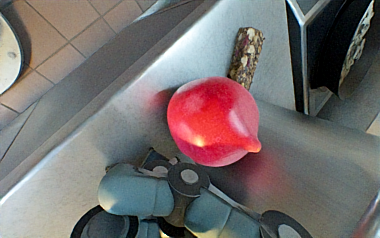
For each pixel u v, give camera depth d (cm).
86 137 15.0
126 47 41.4
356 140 15.0
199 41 18.1
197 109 12.0
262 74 26.8
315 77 39.2
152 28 40.0
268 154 16.0
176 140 14.1
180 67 17.9
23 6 66.7
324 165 13.4
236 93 12.3
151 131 18.7
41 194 14.6
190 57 18.2
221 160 12.8
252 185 15.0
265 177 14.8
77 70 64.9
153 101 17.5
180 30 17.7
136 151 18.6
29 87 76.4
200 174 5.1
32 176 13.7
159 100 17.9
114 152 17.1
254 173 15.5
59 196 15.6
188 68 18.5
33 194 14.3
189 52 17.9
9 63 67.0
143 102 16.9
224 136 11.7
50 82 80.0
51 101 47.2
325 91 46.6
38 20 70.4
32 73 75.3
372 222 7.7
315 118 20.0
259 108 22.6
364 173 12.1
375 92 58.5
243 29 19.9
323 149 14.6
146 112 17.5
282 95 33.2
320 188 12.4
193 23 17.2
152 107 17.7
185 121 12.5
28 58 72.8
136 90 16.1
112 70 32.5
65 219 16.7
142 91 16.5
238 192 15.5
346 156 13.5
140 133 18.0
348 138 15.3
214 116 11.5
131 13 88.7
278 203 13.2
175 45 16.7
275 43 25.8
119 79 17.5
